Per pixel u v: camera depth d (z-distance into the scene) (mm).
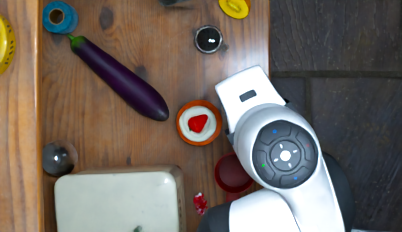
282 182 715
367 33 1999
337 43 2006
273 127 724
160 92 1214
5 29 671
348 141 2007
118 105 1219
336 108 2008
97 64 1179
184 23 1209
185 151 1213
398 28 1992
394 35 1993
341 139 2009
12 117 711
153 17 1212
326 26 2006
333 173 765
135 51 1215
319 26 2008
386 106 1998
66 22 1172
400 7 1992
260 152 719
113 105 1220
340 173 772
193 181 1213
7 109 712
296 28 2012
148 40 1214
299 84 2014
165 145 1214
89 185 1049
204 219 788
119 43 1217
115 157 1221
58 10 1189
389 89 1997
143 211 1044
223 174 1206
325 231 757
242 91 860
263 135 722
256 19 1201
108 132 1221
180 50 1210
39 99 718
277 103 853
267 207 767
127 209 1046
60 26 1172
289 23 2013
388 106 1998
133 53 1216
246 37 1203
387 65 1997
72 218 1052
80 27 1221
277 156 717
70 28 1192
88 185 1049
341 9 2002
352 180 2009
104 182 1047
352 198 774
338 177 768
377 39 1997
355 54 2003
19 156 712
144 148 1217
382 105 1999
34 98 710
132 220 1046
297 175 714
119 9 1216
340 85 2006
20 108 711
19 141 711
